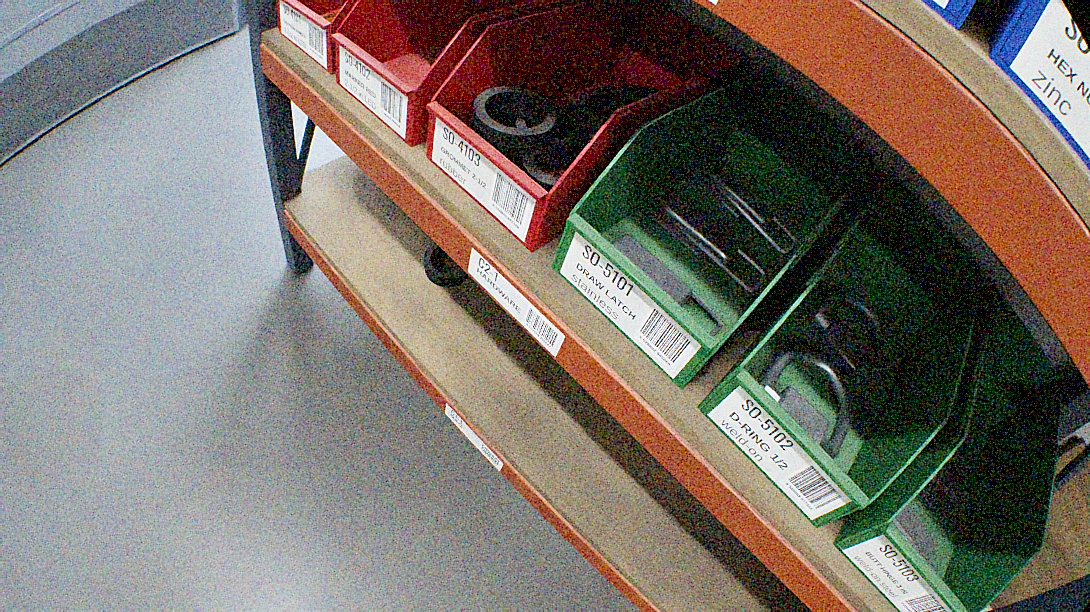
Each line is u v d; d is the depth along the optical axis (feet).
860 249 1.634
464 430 2.461
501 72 1.549
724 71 1.509
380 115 1.657
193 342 2.924
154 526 2.325
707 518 2.277
